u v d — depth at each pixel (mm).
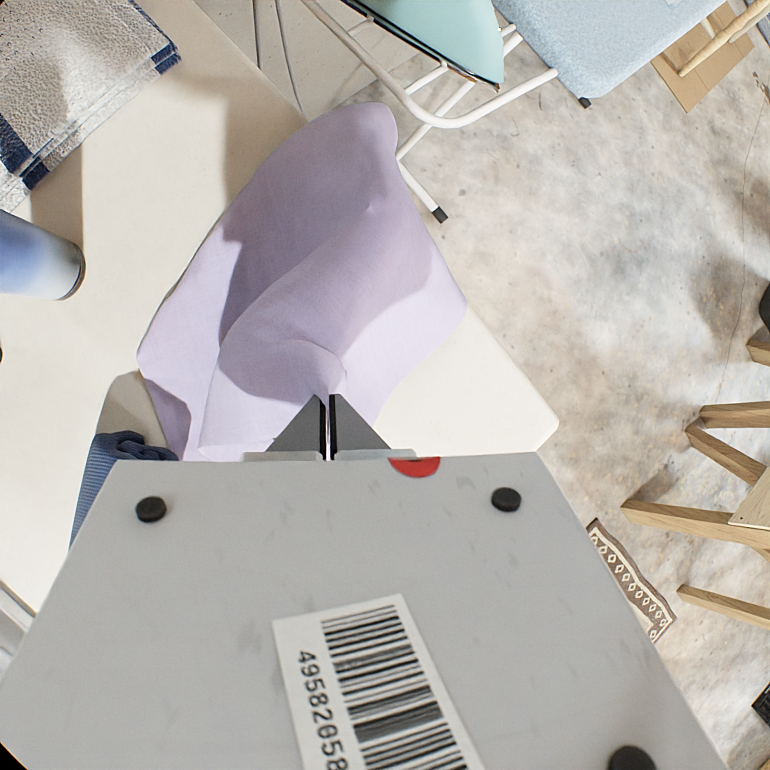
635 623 61
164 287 245
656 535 1440
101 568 63
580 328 1302
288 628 59
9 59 193
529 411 298
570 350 1300
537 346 1276
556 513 84
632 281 1331
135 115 231
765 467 1042
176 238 244
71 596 57
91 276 235
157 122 235
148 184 238
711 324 1421
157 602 60
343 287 175
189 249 247
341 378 174
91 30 200
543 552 75
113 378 243
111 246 236
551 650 58
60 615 54
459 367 286
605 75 294
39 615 53
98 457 202
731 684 1663
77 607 56
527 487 91
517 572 71
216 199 247
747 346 1460
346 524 79
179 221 244
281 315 172
